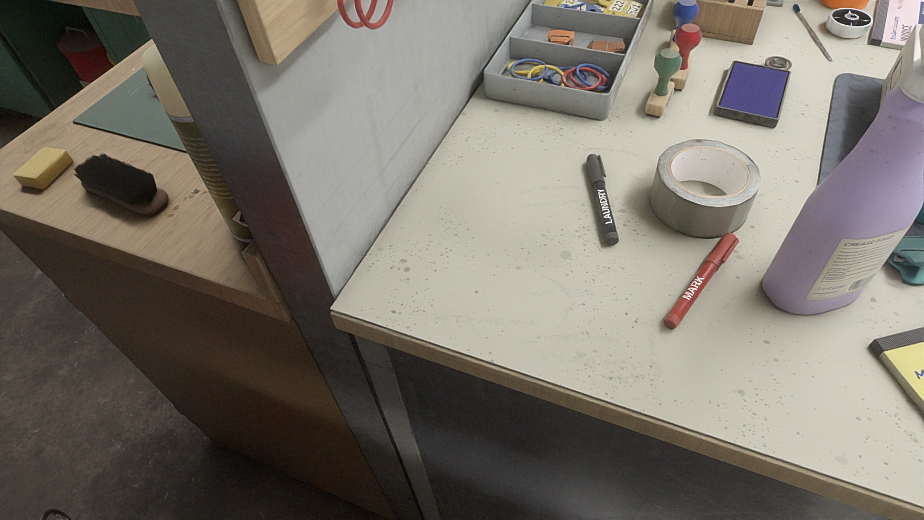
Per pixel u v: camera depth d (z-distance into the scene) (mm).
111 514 1354
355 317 577
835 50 823
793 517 542
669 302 566
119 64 991
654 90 750
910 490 443
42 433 1496
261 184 489
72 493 1391
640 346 537
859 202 447
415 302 584
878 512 458
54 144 856
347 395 794
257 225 543
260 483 1380
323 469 1199
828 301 531
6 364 1639
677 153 632
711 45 850
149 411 1519
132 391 1560
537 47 822
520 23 858
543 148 724
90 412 1527
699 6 837
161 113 884
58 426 1506
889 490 444
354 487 1209
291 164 473
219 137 462
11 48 1992
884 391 495
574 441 607
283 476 1388
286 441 1145
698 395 502
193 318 821
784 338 533
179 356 996
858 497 453
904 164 419
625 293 576
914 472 451
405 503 1120
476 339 552
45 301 1778
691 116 747
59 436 1488
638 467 592
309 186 505
